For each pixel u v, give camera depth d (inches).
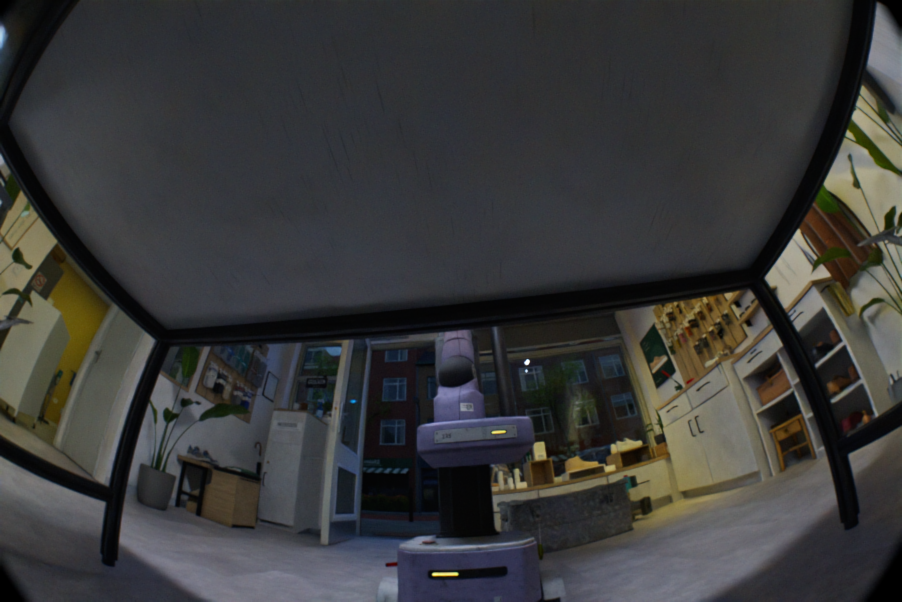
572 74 11.08
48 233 43.57
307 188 15.42
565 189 16.12
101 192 12.43
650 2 7.64
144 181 12.94
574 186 15.94
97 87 7.24
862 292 22.31
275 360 134.60
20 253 26.01
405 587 18.42
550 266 21.02
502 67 11.06
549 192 16.30
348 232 18.06
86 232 14.56
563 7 8.67
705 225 17.77
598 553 38.15
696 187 15.33
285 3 7.92
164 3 5.83
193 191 14.36
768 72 8.16
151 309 23.39
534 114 12.79
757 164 13.11
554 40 9.91
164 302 22.56
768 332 43.63
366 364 132.81
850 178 21.69
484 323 23.56
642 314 124.55
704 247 19.55
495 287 22.59
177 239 17.00
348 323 24.41
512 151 14.38
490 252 19.84
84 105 7.53
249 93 10.80
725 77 9.44
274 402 127.42
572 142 13.85
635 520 59.52
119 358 60.60
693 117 11.76
